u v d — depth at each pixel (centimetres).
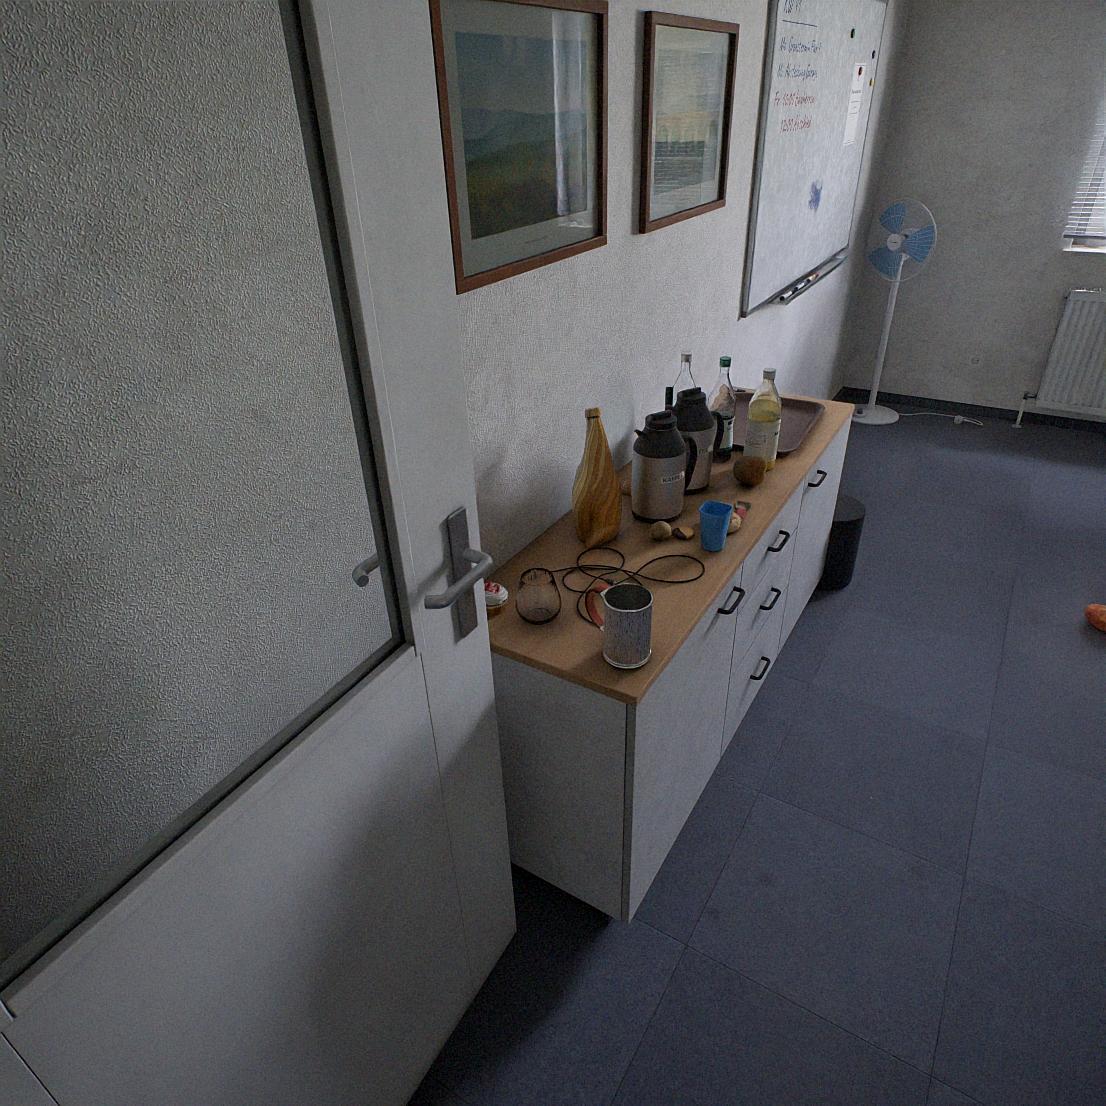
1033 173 363.4
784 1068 144.3
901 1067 143.7
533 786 157.3
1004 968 159.0
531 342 154.2
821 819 193.3
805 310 335.7
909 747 213.2
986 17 347.0
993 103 359.5
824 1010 153.1
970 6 348.2
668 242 197.7
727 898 175.3
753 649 202.6
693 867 182.6
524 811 163.6
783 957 162.8
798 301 321.9
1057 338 376.9
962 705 226.8
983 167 372.6
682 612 148.1
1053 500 335.2
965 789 199.7
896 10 340.7
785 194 265.4
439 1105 141.2
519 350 151.2
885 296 422.5
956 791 199.3
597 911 173.7
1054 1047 145.6
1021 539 307.7
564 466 179.6
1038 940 163.9
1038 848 183.5
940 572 289.1
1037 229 372.3
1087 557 294.3
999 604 270.0
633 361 197.6
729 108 205.6
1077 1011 151.1
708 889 177.4
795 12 229.8
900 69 372.7
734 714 202.6
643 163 173.7
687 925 169.9
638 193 177.2
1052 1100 138.1
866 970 159.7
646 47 162.1
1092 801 194.8
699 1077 143.5
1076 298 365.0
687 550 168.2
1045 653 245.9
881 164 394.1
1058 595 273.3
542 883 180.5
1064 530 312.6
